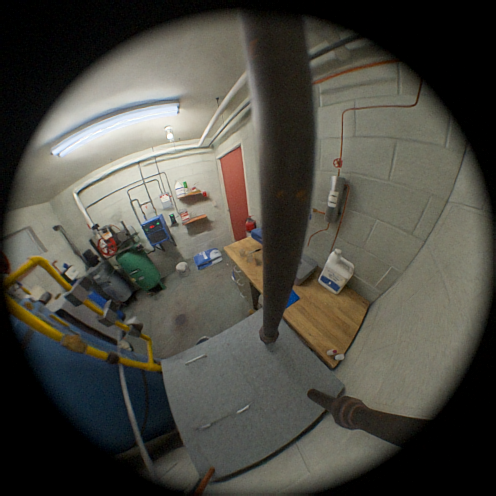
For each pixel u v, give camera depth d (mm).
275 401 184
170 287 1963
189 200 1828
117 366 223
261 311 449
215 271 2234
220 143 1293
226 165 1548
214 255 2321
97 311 228
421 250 205
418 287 162
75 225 711
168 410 266
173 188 1562
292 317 579
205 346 342
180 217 1887
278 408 166
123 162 818
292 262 79
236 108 696
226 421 140
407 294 208
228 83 345
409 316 147
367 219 428
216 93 435
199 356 286
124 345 833
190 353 317
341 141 317
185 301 1699
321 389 183
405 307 187
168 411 261
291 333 358
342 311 534
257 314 440
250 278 859
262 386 227
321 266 854
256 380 244
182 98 392
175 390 199
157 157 1149
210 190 1943
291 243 69
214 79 286
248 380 246
